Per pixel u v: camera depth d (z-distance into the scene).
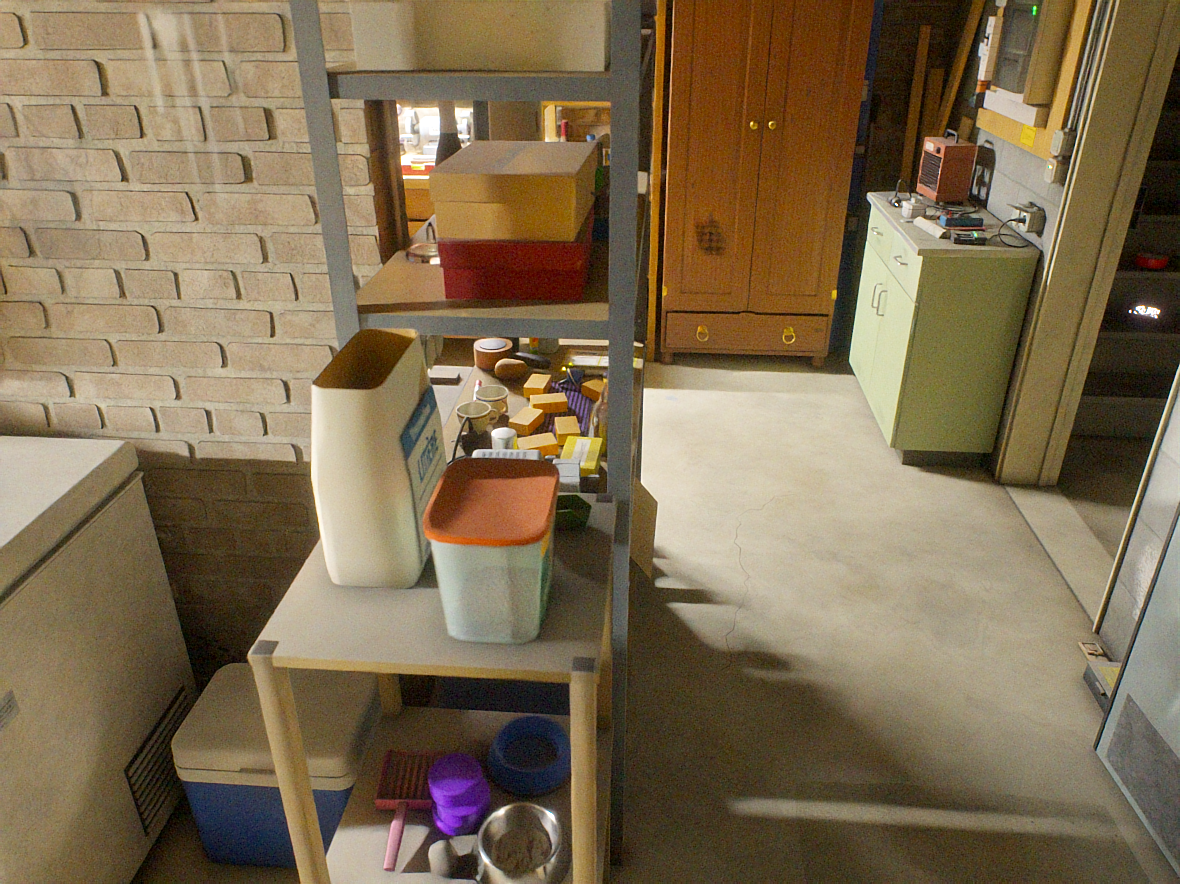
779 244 3.978
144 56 1.534
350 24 1.479
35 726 1.518
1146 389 3.598
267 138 1.576
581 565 1.269
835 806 2.020
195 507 1.957
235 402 1.833
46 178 1.644
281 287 1.705
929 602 2.676
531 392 2.208
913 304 3.141
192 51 1.523
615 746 1.730
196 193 1.637
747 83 3.683
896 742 2.189
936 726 2.236
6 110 1.594
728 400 3.952
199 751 1.739
